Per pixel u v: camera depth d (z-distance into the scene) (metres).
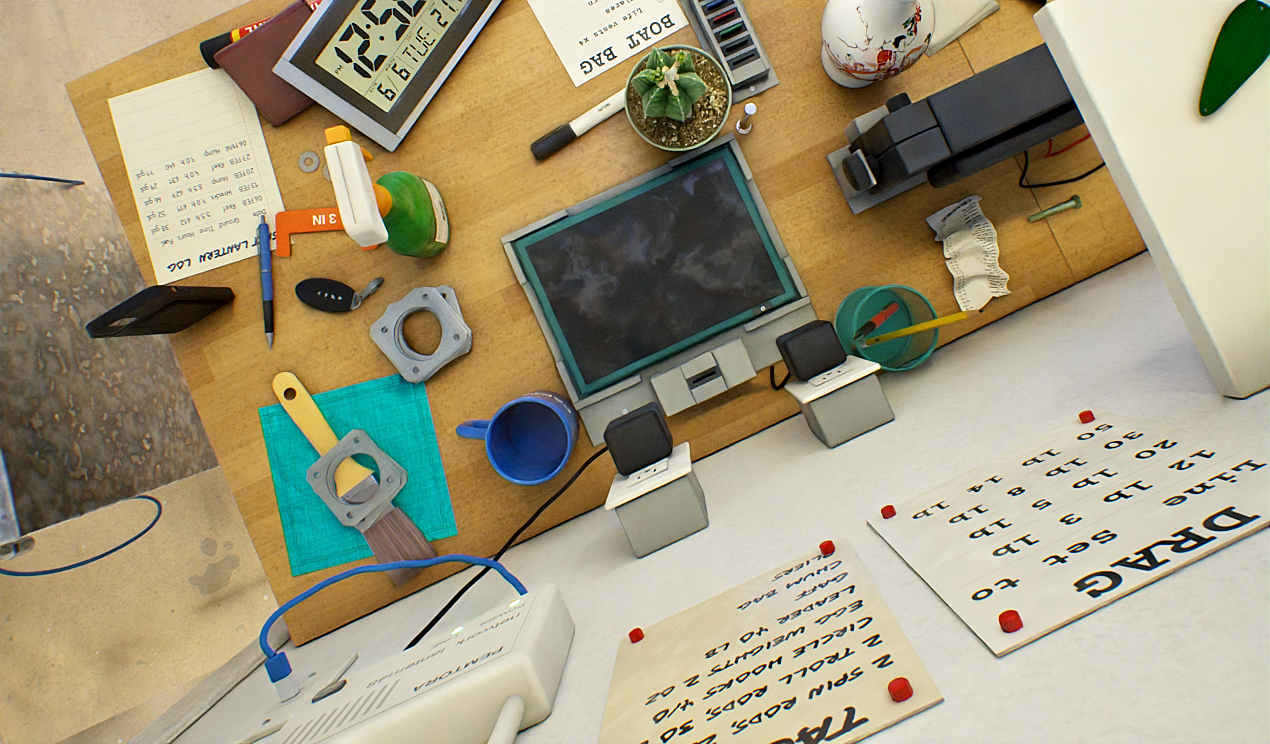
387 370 0.941
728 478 0.793
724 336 0.935
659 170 0.948
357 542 0.927
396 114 0.936
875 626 0.378
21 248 1.129
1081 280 0.946
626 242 0.930
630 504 0.663
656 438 0.723
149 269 0.950
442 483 0.931
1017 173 0.952
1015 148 0.784
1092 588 0.329
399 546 0.912
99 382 1.205
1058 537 0.382
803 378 0.786
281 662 0.701
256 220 0.952
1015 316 0.929
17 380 1.060
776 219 0.950
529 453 0.928
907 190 0.949
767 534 0.581
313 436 0.922
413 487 0.931
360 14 0.914
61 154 1.870
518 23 0.967
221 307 0.946
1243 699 0.243
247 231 0.951
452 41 0.943
